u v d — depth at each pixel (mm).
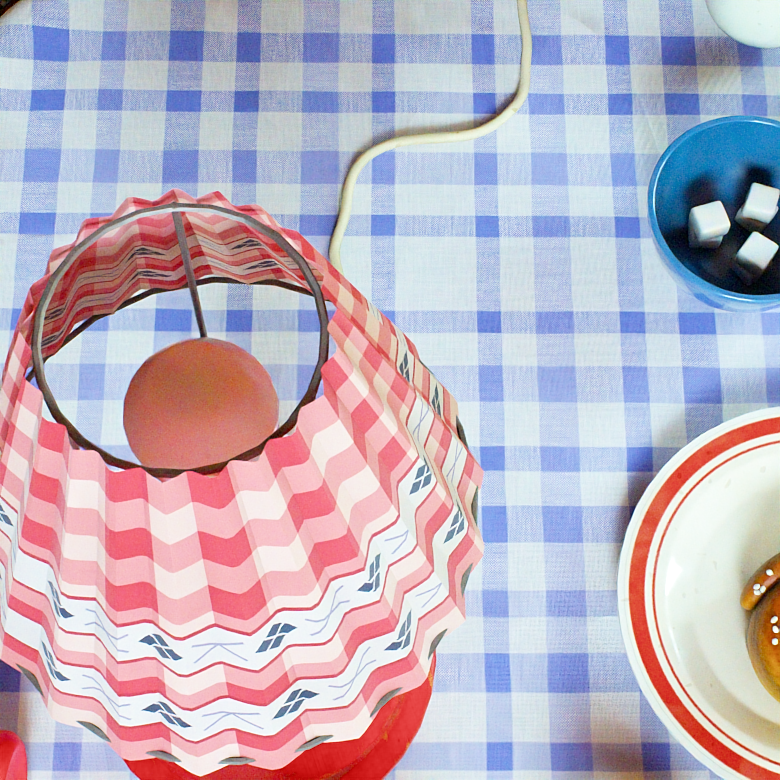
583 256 889
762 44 916
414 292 880
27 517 478
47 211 892
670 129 917
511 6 943
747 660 809
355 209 896
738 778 778
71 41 928
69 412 853
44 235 887
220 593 473
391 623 528
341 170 904
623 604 806
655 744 800
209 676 510
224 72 924
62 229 888
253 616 482
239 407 477
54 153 904
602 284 884
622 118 919
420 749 797
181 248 478
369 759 781
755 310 847
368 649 536
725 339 874
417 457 508
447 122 916
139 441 486
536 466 848
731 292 829
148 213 456
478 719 802
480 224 895
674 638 804
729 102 924
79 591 488
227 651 500
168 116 914
